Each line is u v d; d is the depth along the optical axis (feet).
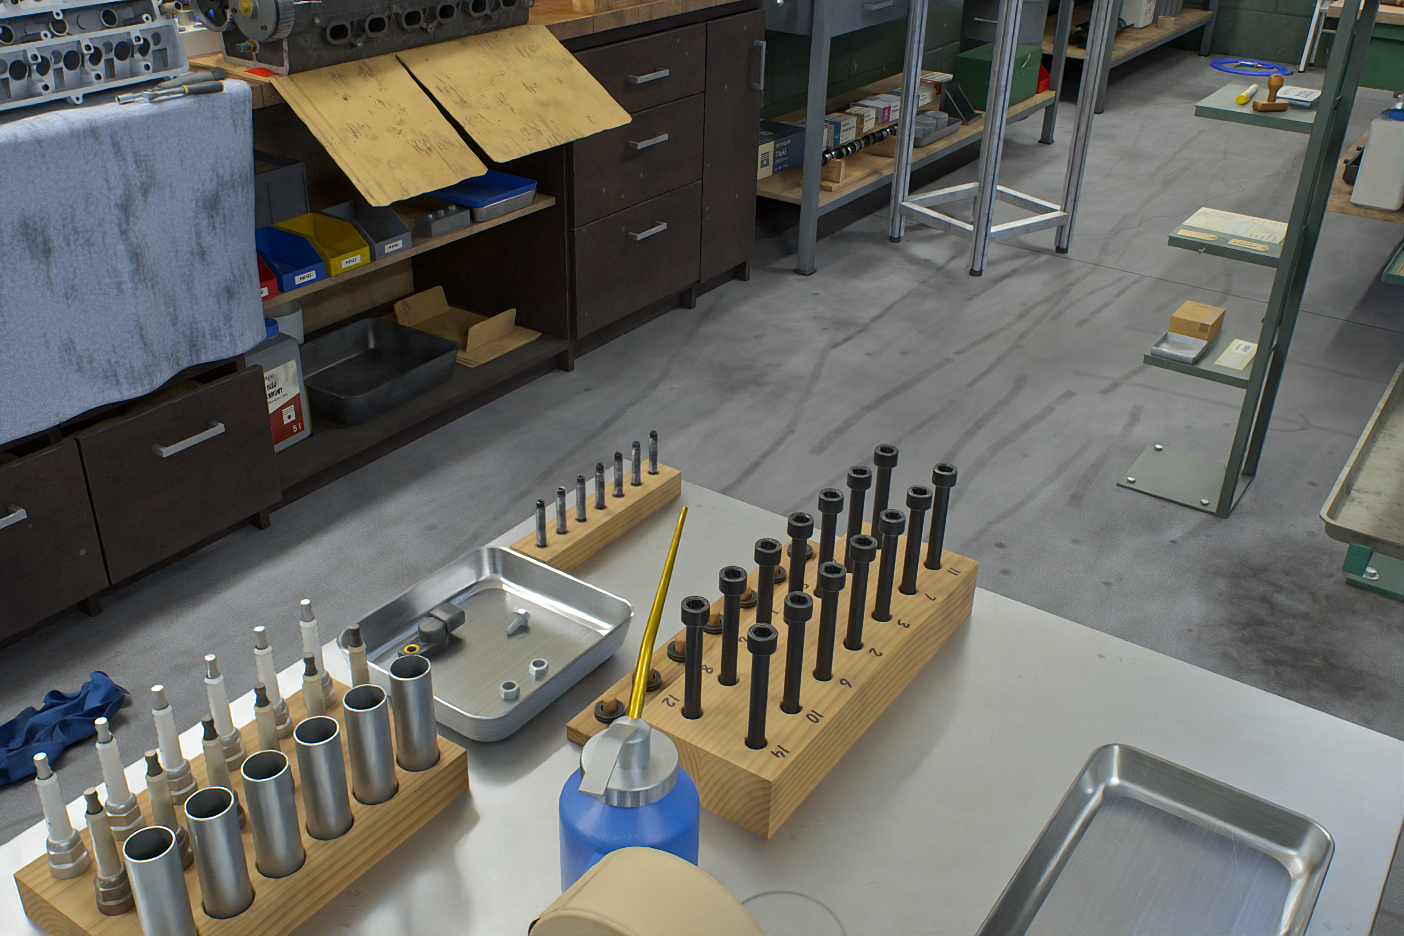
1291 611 8.191
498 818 2.547
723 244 12.346
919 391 10.881
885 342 11.771
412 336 10.333
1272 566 8.647
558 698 2.873
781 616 2.914
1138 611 8.144
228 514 8.114
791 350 11.554
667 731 2.562
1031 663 3.032
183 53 7.255
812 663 2.767
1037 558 8.652
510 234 10.780
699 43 11.073
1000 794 2.645
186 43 7.994
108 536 7.434
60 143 6.544
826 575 2.589
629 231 11.032
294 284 8.433
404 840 2.489
